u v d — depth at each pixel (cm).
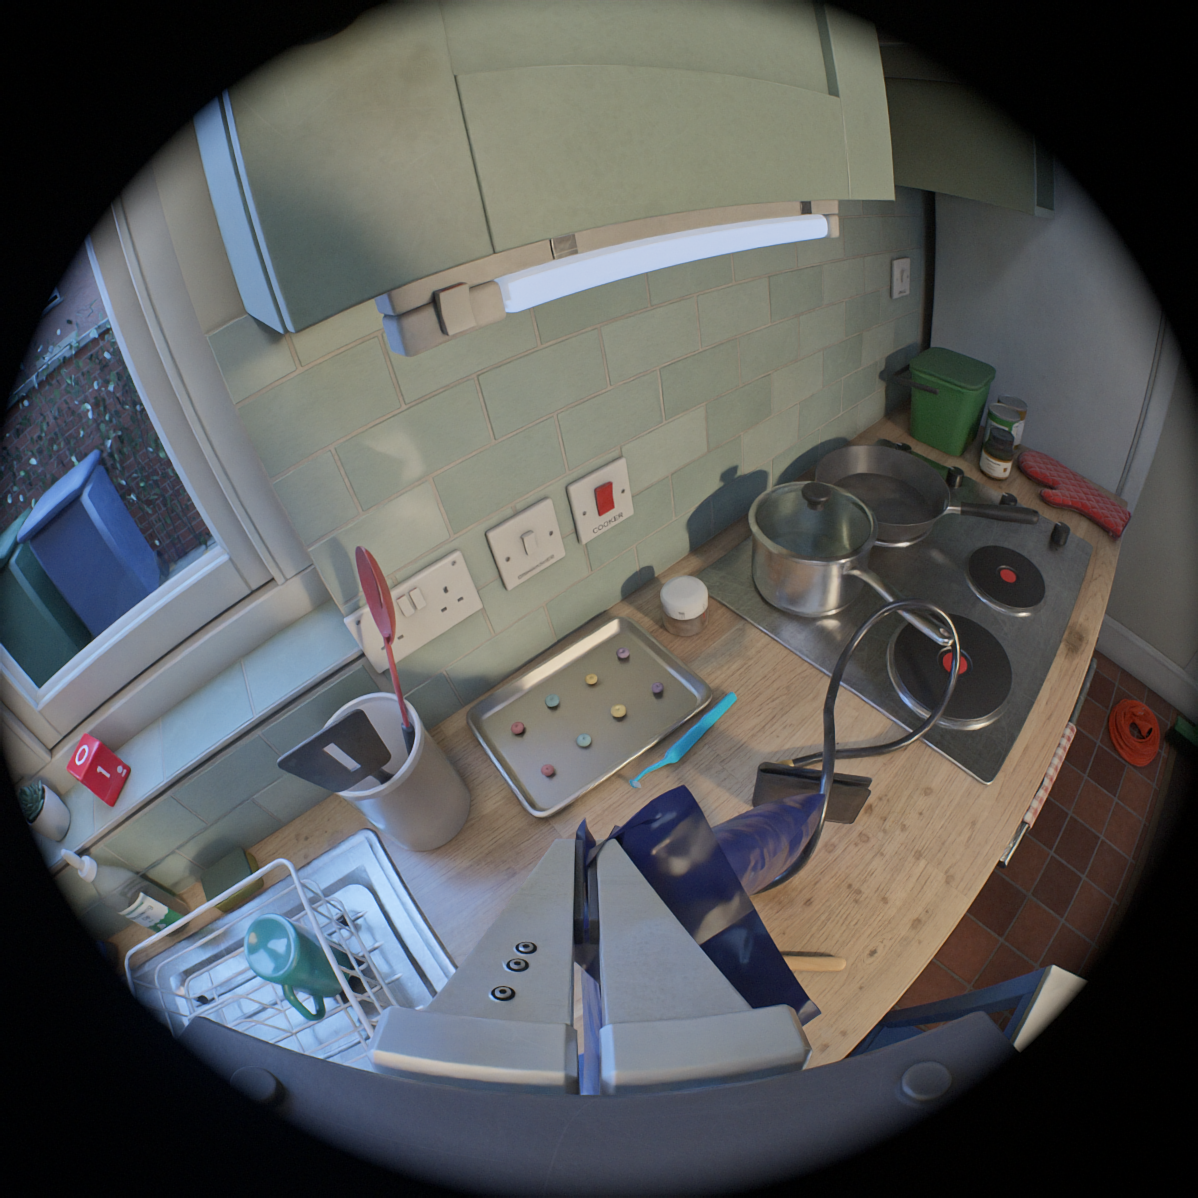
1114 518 71.0
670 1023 5.5
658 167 17.1
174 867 48.6
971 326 94.0
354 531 49.5
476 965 7.0
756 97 17.2
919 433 99.6
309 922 49.3
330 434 43.5
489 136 13.0
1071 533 73.4
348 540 49.5
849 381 93.4
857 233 74.4
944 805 49.0
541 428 57.8
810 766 56.7
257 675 54.9
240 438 47.1
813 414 90.2
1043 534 74.7
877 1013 34.9
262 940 37.4
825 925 43.2
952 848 45.2
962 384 83.6
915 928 40.2
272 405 38.6
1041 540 73.7
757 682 66.4
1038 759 48.9
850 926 42.4
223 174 12.6
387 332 18.5
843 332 84.8
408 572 55.8
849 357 89.7
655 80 14.5
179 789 46.3
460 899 51.0
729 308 65.8
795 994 14.2
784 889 47.1
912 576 73.6
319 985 38.3
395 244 13.4
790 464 92.7
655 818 13.2
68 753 42.9
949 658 61.4
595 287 52.7
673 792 13.7
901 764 54.1
